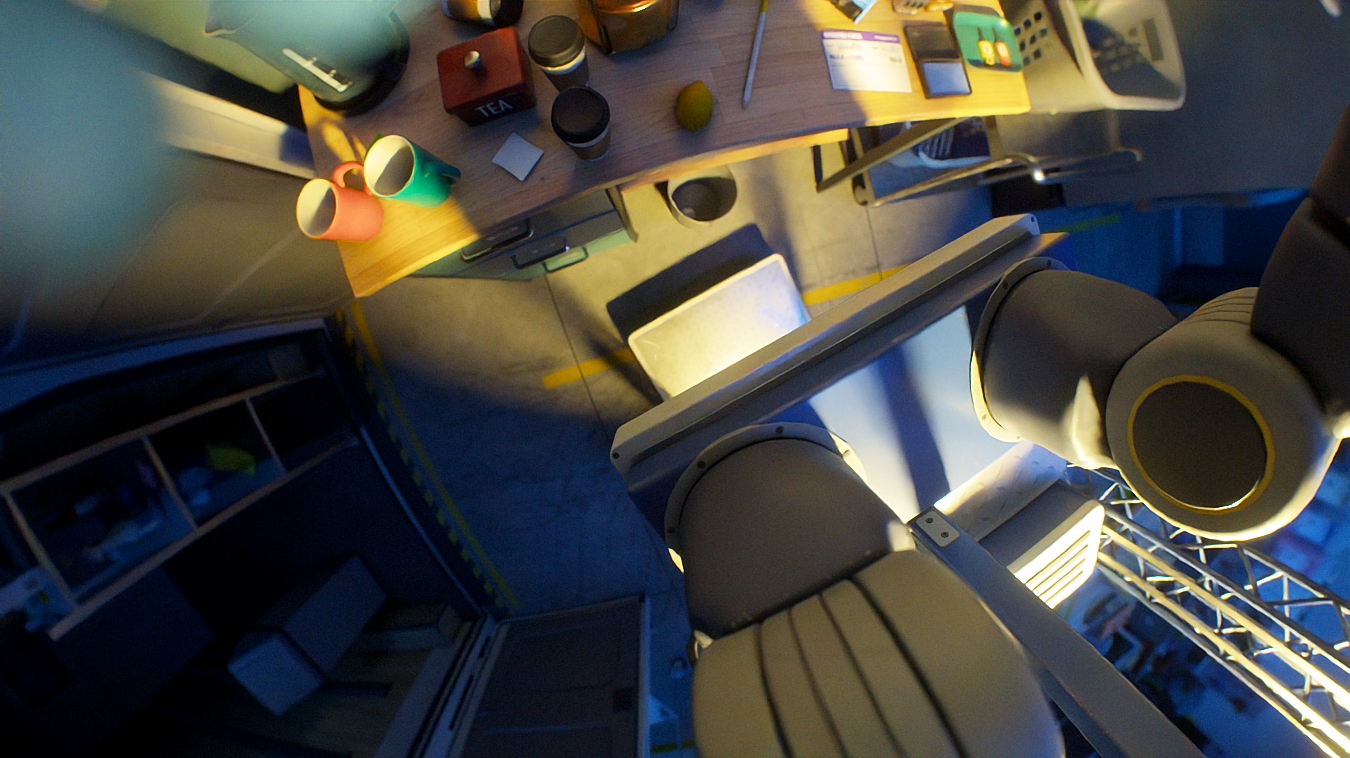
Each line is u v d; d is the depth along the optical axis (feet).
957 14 1.196
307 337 3.933
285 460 4.614
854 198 4.164
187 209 1.012
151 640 4.113
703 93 1.235
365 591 5.036
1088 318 0.527
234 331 2.749
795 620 0.419
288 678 3.144
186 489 2.748
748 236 4.242
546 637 5.134
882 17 1.253
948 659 0.269
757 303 3.897
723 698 0.350
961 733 0.223
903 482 0.855
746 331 3.977
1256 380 0.210
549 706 3.882
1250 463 0.224
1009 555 1.018
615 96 1.337
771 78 1.347
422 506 5.006
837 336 0.868
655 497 0.811
